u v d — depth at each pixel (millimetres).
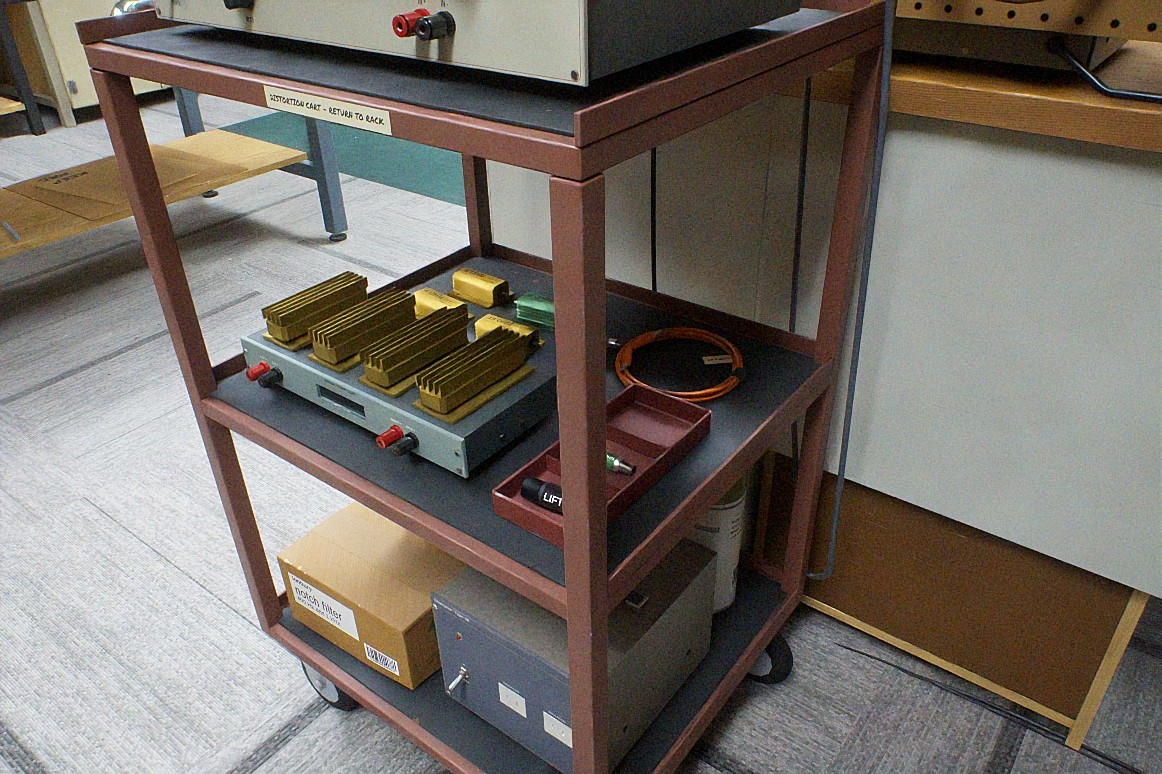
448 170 2882
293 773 1032
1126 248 746
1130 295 760
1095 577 920
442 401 718
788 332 918
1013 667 1034
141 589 1291
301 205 2641
